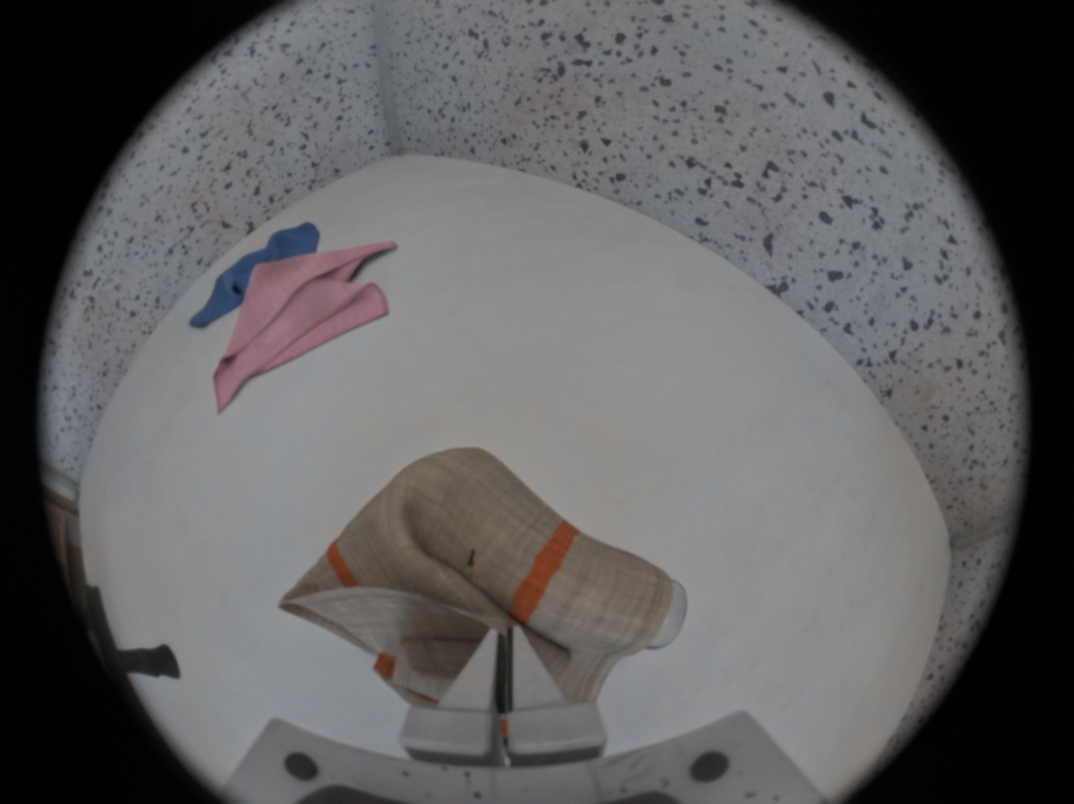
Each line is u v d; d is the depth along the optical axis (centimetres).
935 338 10.7
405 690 10.6
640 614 10.3
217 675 7.5
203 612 9.9
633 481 17.2
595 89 20.4
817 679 9.8
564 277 24.8
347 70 20.0
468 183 35.2
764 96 10.0
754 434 19.0
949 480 12.7
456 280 24.1
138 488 12.2
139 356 20.5
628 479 17.2
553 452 17.7
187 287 27.1
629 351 21.4
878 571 13.2
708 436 18.7
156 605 7.7
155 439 15.1
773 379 21.5
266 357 19.6
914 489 16.9
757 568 14.7
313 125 26.7
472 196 32.6
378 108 33.6
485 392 19.2
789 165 14.8
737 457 18.1
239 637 10.1
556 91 22.9
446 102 30.9
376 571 13.5
